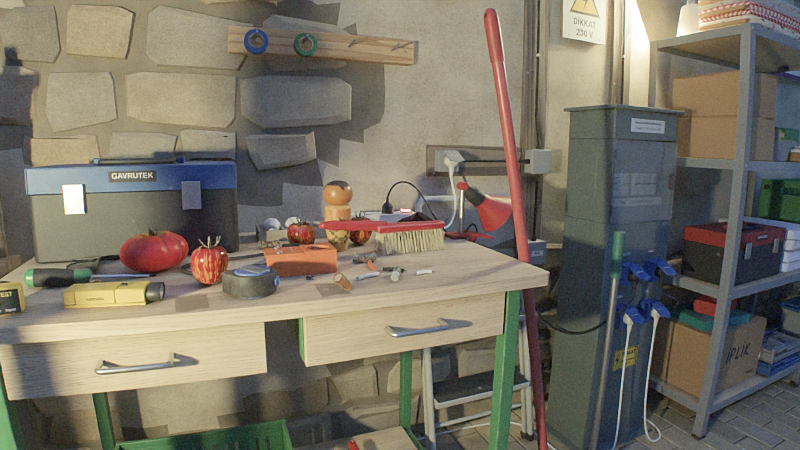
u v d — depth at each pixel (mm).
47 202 788
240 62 1190
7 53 976
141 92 1108
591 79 1637
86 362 574
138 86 1104
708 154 1492
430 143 1430
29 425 945
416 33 1364
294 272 775
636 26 1689
